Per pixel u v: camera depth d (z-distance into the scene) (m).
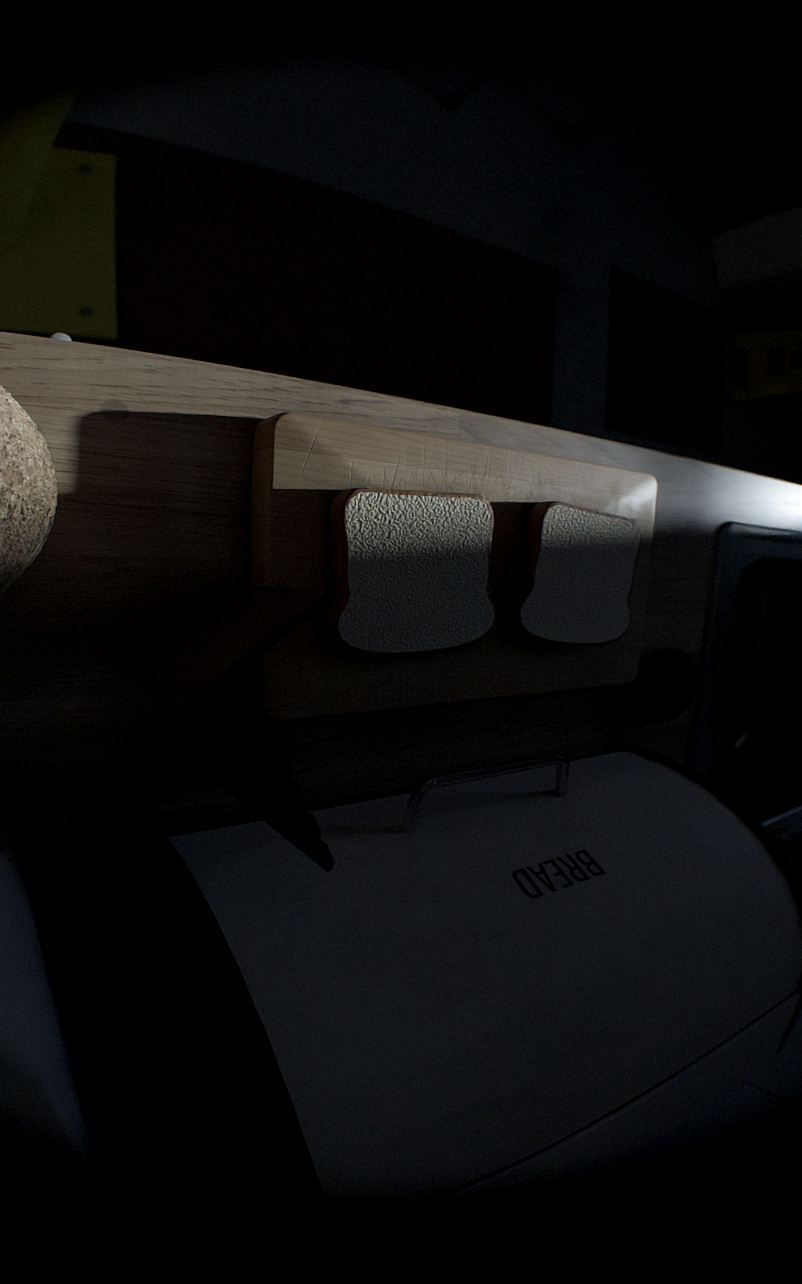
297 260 1.244
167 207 1.096
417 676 0.382
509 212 1.507
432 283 1.417
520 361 1.582
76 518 0.293
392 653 0.354
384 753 0.405
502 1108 0.255
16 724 0.292
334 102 1.222
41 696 0.296
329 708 0.354
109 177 1.021
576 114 1.582
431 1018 0.262
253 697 0.340
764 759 0.927
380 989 0.264
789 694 0.926
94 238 1.033
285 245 1.226
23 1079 0.128
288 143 1.192
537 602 0.407
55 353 0.277
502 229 1.503
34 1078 0.130
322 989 0.256
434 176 1.381
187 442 0.314
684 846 0.399
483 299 1.497
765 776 0.858
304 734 0.373
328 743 0.383
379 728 0.401
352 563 0.333
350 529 0.329
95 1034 0.330
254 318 1.220
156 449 0.307
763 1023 0.369
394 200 1.339
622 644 0.478
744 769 0.885
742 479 0.573
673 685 0.514
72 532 0.293
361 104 1.254
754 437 2.199
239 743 0.262
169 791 0.336
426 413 0.385
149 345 1.129
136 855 0.331
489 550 0.380
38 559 0.288
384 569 0.344
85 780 0.312
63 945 0.316
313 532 0.333
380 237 1.331
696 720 0.584
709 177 1.923
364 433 0.340
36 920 0.307
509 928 0.310
